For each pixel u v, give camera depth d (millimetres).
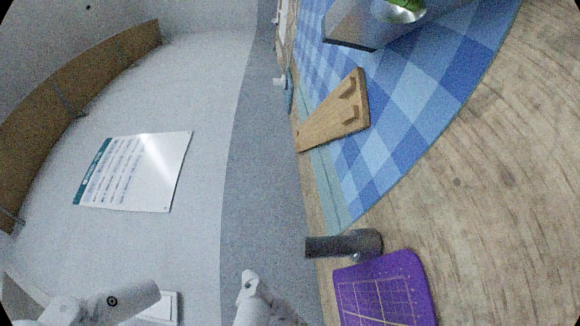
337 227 216
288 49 596
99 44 566
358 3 65
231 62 953
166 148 475
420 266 82
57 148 382
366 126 143
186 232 341
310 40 304
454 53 57
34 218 188
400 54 96
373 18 76
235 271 310
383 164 129
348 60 170
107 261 243
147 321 197
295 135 414
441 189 77
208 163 468
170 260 294
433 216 81
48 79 281
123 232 299
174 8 1310
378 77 125
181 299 250
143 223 328
